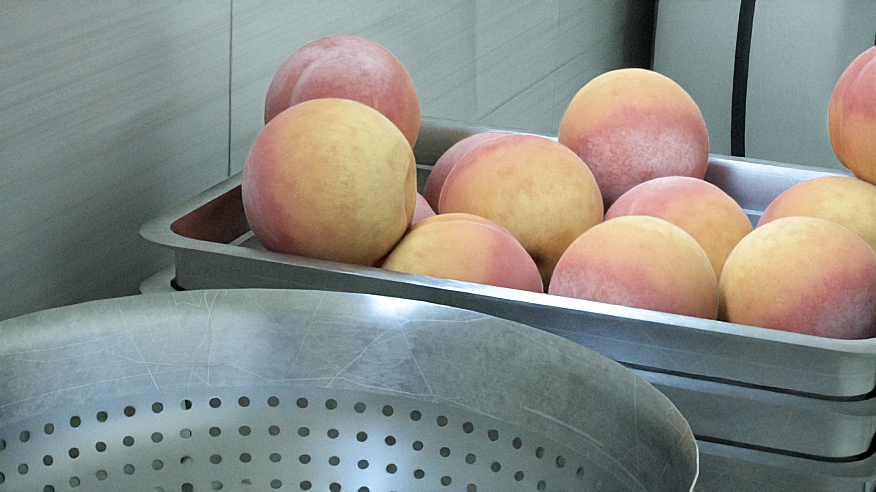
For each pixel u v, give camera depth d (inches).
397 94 37.45
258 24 42.72
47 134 35.17
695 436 32.19
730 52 67.82
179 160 40.13
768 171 40.32
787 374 31.28
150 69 38.43
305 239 33.44
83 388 29.11
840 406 30.89
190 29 39.77
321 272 32.98
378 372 29.97
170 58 39.14
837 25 66.99
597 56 68.88
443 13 53.57
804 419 31.38
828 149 68.79
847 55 67.73
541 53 62.59
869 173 37.96
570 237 36.25
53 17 34.80
